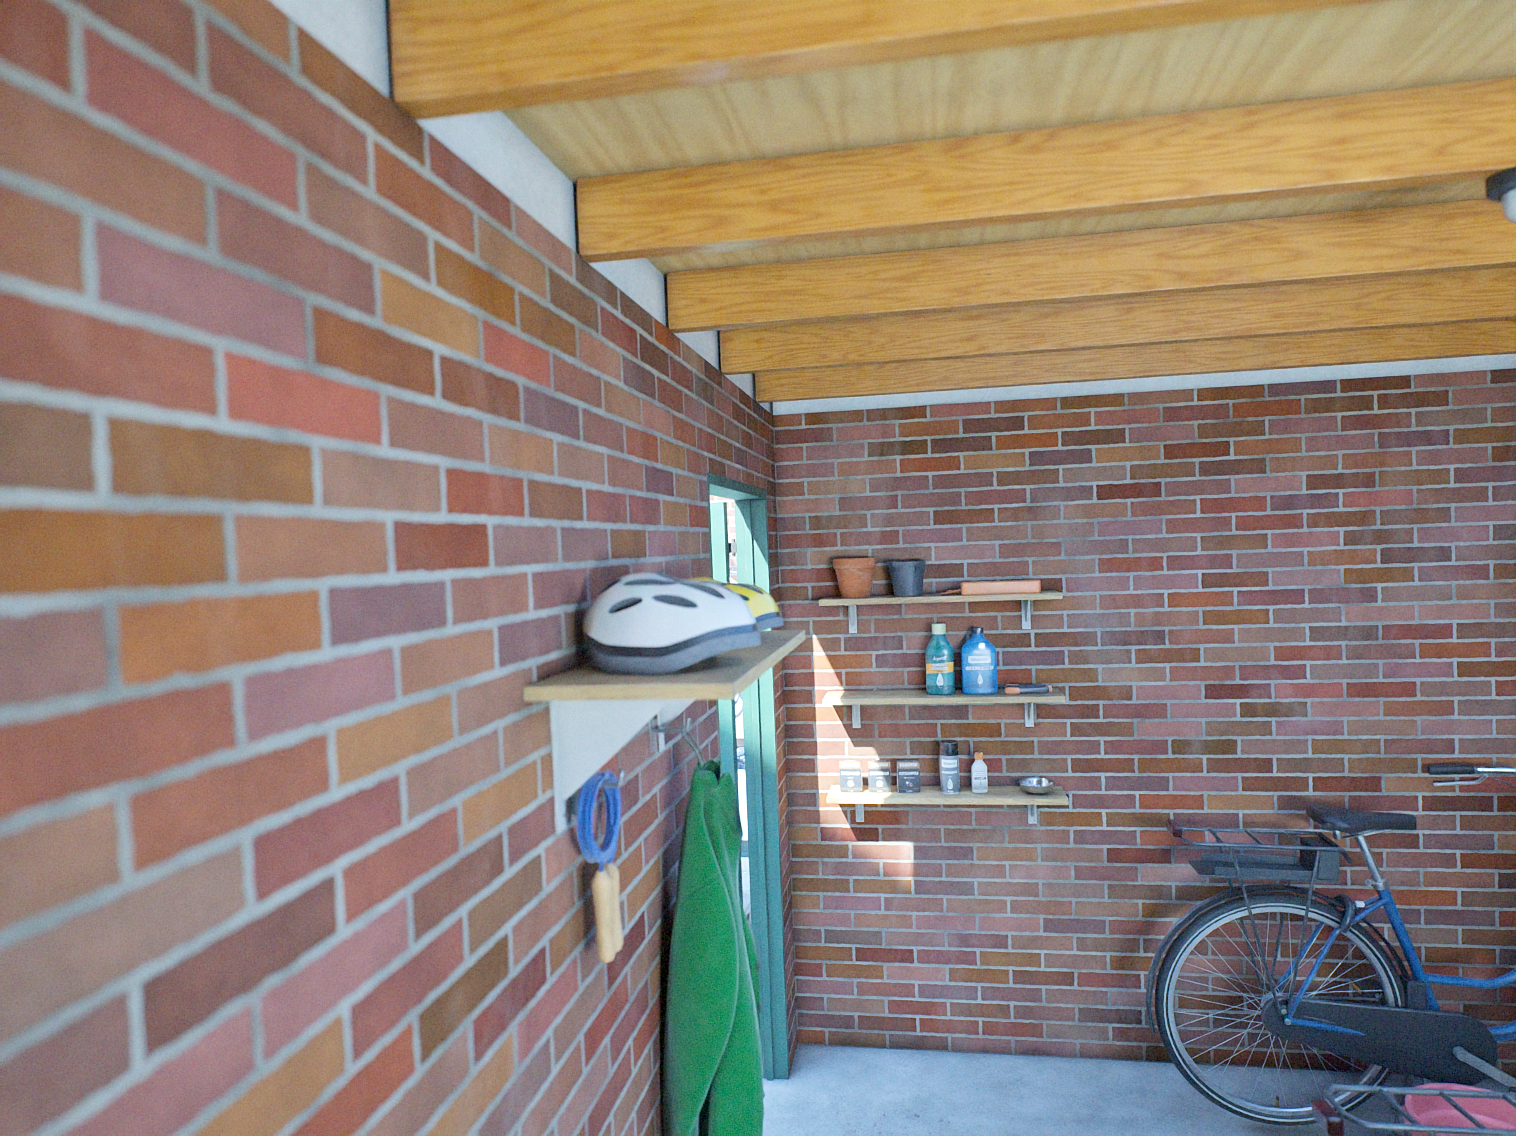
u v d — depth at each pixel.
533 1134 1.216
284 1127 0.757
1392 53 1.194
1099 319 2.372
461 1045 1.041
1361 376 3.084
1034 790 3.159
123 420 0.627
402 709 0.947
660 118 1.294
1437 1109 2.555
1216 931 3.210
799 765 3.428
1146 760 3.227
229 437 0.723
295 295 0.806
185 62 0.692
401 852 0.937
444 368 1.055
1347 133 1.304
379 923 0.896
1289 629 3.137
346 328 0.876
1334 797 3.133
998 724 3.305
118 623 0.618
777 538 3.410
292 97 0.811
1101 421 3.211
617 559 1.626
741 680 1.232
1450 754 3.070
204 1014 0.679
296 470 0.799
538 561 1.293
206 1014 0.681
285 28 0.805
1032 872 3.304
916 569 3.194
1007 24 0.869
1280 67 1.219
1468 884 3.075
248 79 0.757
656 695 1.199
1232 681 3.172
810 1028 3.456
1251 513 3.143
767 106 1.271
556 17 0.938
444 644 1.034
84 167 0.604
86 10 0.610
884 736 3.373
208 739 0.692
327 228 0.853
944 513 3.309
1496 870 3.060
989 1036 3.350
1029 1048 3.328
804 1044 3.463
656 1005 1.762
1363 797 3.118
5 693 0.541
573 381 1.448
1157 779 3.224
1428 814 3.087
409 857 0.951
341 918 0.839
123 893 0.615
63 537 0.581
